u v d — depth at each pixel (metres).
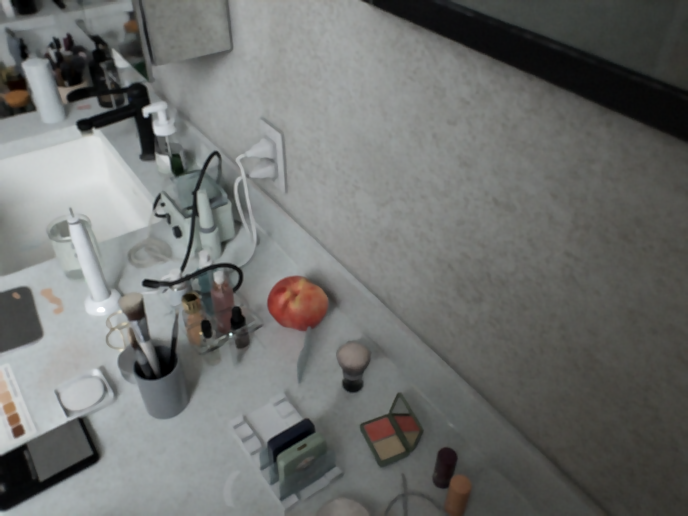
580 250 0.524
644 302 0.488
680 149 0.415
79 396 0.818
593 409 0.584
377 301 0.868
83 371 0.870
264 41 0.870
